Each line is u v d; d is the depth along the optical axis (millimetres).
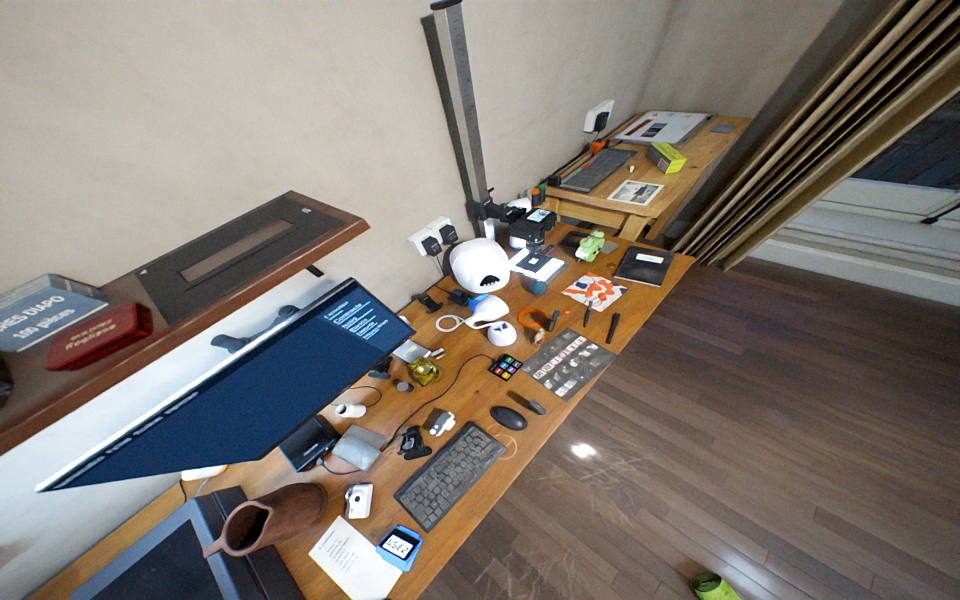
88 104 315
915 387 1160
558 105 926
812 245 1467
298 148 484
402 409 758
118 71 315
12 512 526
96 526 680
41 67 283
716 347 1395
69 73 296
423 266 957
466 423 707
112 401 528
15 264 349
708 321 1486
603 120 1086
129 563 545
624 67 1067
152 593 509
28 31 268
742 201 1274
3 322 324
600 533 1045
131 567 540
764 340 1378
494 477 626
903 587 856
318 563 583
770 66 1041
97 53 300
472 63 614
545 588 981
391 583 545
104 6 286
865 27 870
